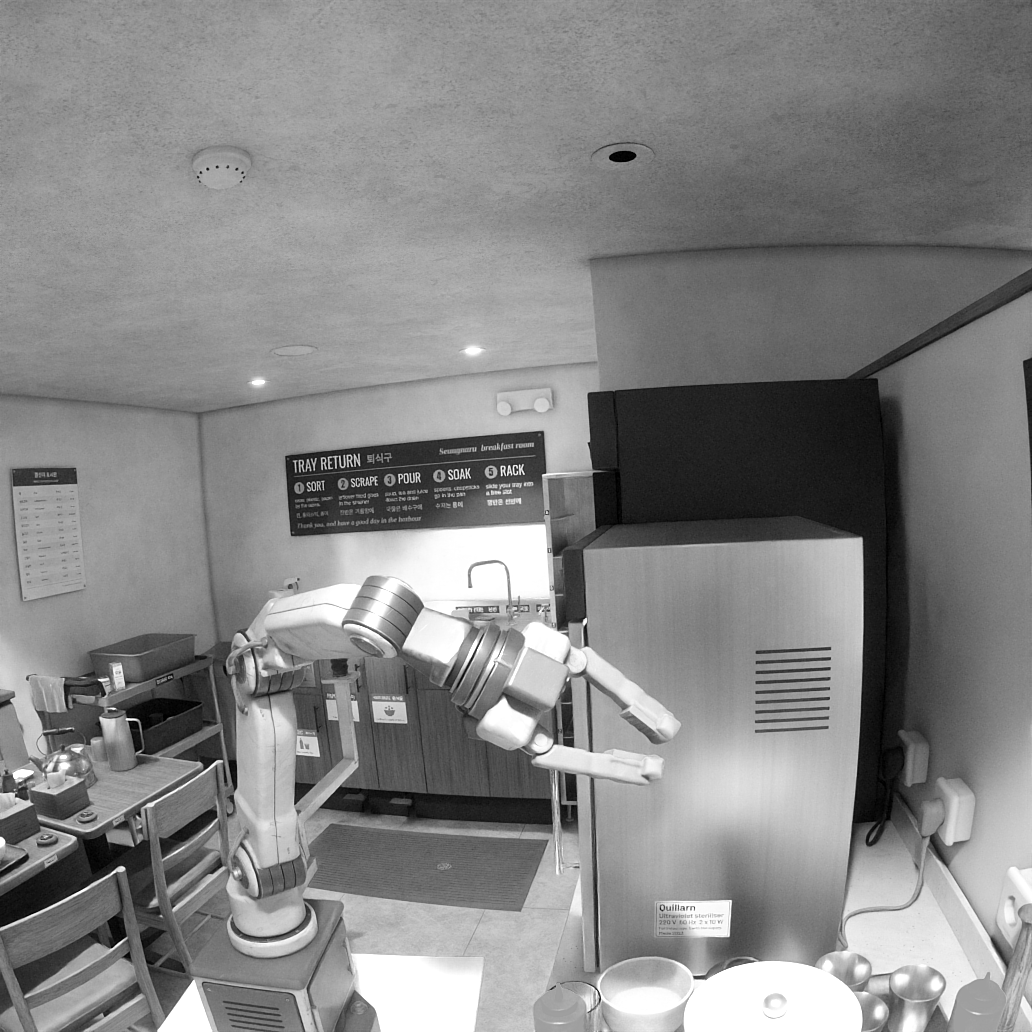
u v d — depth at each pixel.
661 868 0.824
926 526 1.074
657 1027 0.696
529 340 2.871
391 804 3.216
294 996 0.729
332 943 0.847
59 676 2.823
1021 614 0.725
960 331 0.850
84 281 1.470
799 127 1.033
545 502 3.077
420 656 0.483
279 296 1.901
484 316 2.404
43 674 2.725
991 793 0.784
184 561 3.844
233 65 0.760
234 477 3.985
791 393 1.188
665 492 1.253
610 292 1.811
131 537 3.398
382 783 3.285
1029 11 0.584
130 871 1.905
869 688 1.203
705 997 0.579
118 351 2.221
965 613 0.910
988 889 0.752
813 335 1.708
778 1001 0.529
